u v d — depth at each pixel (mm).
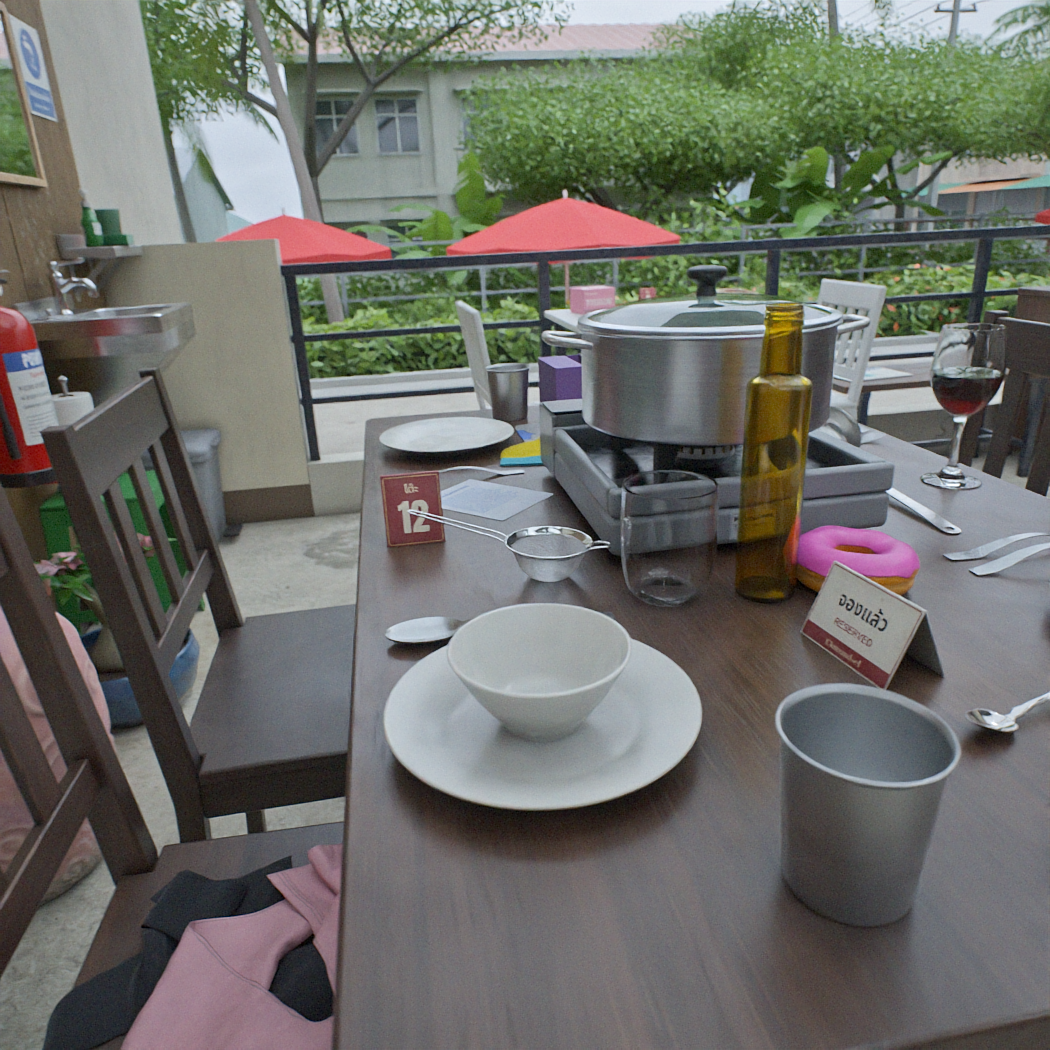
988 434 3383
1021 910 362
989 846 399
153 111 3721
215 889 759
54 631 725
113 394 2208
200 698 1113
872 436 1128
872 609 555
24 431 1732
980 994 324
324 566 2681
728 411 703
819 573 652
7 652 1239
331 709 1072
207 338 2866
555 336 770
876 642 545
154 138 3691
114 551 863
